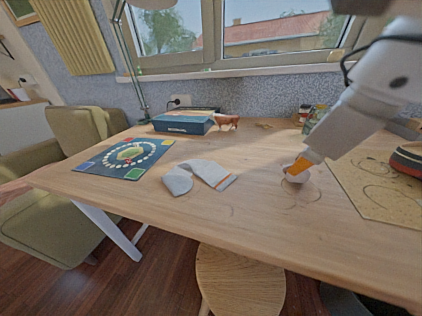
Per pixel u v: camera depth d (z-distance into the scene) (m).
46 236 0.561
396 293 0.156
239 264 0.432
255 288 0.382
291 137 0.505
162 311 0.652
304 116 0.566
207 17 0.617
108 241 0.946
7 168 0.828
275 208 0.258
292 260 0.188
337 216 0.237
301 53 0.606
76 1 0.654
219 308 0.352
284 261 0.190
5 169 0.821
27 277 0.798
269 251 0.199
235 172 0.354
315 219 0.235
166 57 0.766
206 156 0.429
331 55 0.518
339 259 0.186
